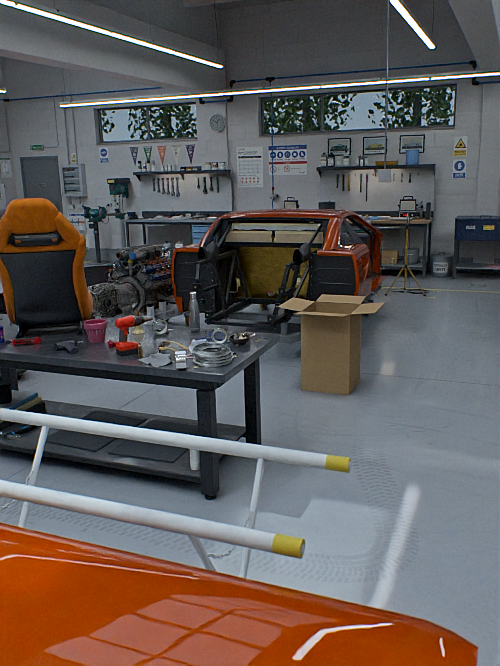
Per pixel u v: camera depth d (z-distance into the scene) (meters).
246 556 2.112
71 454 3.945
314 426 4.617
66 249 3.924
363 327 7.338
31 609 1.452
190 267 6.618
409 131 10.492
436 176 10.498
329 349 5.188
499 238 9.741
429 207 10.175
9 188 13.535
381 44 10.335
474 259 10.526
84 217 12.734
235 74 11.342
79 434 4.230
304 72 10.891
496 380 5.463
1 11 6.494
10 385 4.547
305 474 3.908
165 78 9.518
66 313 4.186
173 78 9.733
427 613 2.680
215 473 3.613
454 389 5.278
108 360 3.644
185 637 1.352
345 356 5.151
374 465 3.998
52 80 12.748
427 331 7.088
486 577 2.899
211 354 3.455
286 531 3.307
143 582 1.538
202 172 11.678
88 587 1.523
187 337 4.087
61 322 4.232
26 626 1.401
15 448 4.134
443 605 2.725
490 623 2.612
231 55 11.288
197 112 11.774
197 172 11.720
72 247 3.918
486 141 10.045
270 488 3.751
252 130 11.468
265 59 11.083
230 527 1.711
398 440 4.346
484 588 2.825
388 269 11.152
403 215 10.473
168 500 3.649
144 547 3.204
